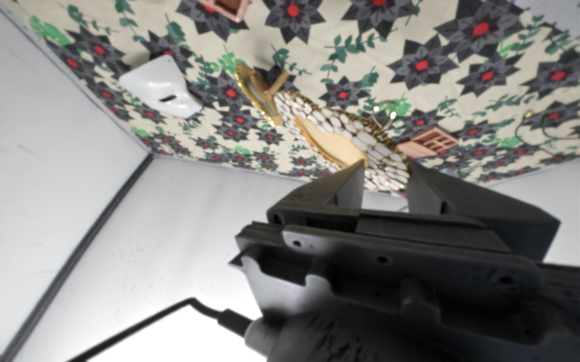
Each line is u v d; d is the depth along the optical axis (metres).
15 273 0.335
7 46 0.246
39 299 0.392
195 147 0.595
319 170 0.663
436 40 0.227
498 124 0.352
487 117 0.339
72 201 0.434
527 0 0.170
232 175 0.726
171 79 0.311
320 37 0.244
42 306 0.385
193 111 0.392
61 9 0.223
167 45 0.273
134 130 0.530
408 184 0.098
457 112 0.339
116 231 0.530
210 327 0.462
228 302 0.502
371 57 0.262
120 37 0.263
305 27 0.233
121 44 0.274
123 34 0.258
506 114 0.325
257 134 0.488
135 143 0.601
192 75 0.326
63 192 0.409
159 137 0.556
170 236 0.560
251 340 0.051
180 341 0.429
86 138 0.430
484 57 0.237
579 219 0.402
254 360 0.441
